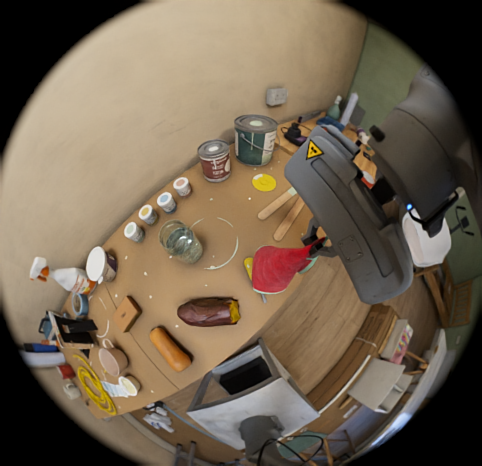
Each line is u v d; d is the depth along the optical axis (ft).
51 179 0.404
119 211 1.333
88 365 0.563
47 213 0.477
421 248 2.329
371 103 2.777
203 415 0.833
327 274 3.596
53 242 0.631
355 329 2.864
